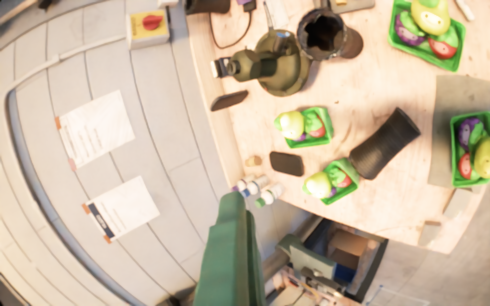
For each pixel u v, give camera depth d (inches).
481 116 3.99
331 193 14.19
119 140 15.05
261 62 9.81
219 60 17.61
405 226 11.25
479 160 3.84
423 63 6.72
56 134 9.56
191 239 22.82
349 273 57.21
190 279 22.98
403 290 45.67
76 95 10.71
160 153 18.75
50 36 6.04
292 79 11.08
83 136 11.98
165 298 19.66
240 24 15.65
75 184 11.59
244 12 14.53
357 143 12.62
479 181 4.57
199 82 20.26
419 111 8.15
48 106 8.32
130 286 15.72
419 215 10.00
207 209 24.30
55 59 7.30
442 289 29.20
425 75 6.94
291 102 15.76
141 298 16.70
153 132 17.82
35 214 7.09
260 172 24.15
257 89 18.15
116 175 15.19
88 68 11.03
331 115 13.39
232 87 21.03
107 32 11.31
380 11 7.07
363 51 9.35
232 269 2.28
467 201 6.04
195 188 22.60
